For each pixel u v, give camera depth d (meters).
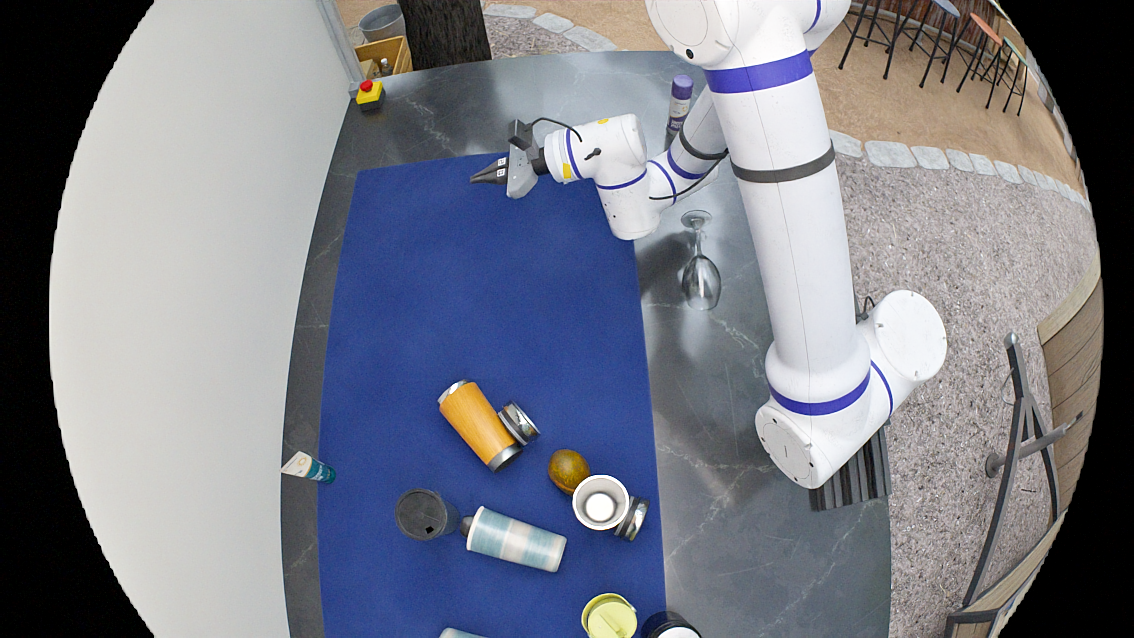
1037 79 3.138
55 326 0.295
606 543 0.909
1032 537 1.382
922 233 2.082
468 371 1.052
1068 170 2.409
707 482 0.947
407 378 1.050
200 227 0.737
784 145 0.461
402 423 1.012
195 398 0.704
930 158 2.272
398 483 0.963
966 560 1.454
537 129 1.307
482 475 0.968
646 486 0.949
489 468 0.973
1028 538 1.391
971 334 1.865
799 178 0.476
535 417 1.011
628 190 0.922
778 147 0.465
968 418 1.713
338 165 1.299
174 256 0.659
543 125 1.312
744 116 0.462
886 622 0.784
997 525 1.160
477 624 0.848
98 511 0.336
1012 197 2.193
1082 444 1.138
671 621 0.731
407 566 0.895
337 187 1.267
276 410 0.991
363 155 1.307
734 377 1.028
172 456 0.608
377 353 1.074
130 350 0.529
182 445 0.643
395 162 1.287
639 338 1.068
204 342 0.749
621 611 0.702
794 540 0.888
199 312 0.738
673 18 0.429
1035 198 2.205
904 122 2.386
